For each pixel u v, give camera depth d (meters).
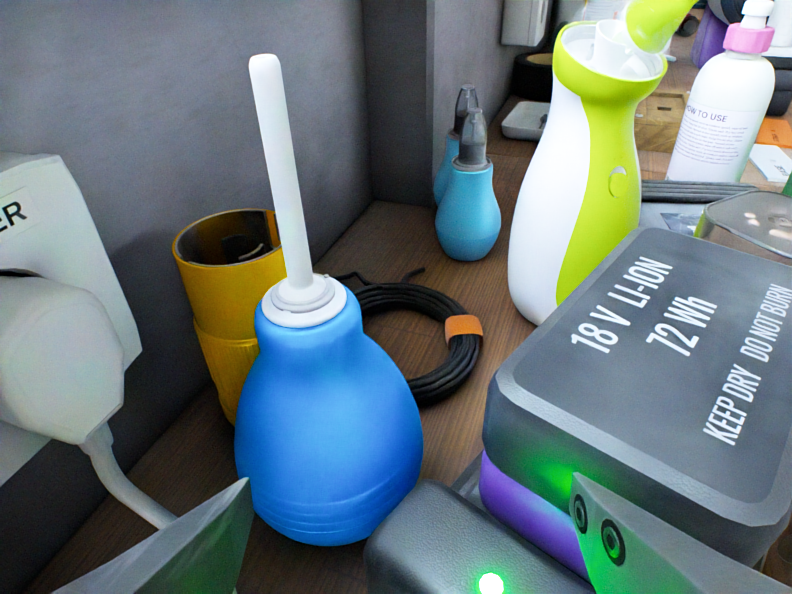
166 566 0.083
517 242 0.304
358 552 0.224
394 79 0.432
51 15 0.183
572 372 0.141
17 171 0.141
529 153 0.588
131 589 0.076
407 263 0.410
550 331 0.155
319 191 0.403
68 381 0.141
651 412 0.129
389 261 0.413
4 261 0.142
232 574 0.106
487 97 0.641
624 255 0.187
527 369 0.143
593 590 0.139
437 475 0.254
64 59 0.191
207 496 0.249
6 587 0.210
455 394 0.297
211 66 0.265
